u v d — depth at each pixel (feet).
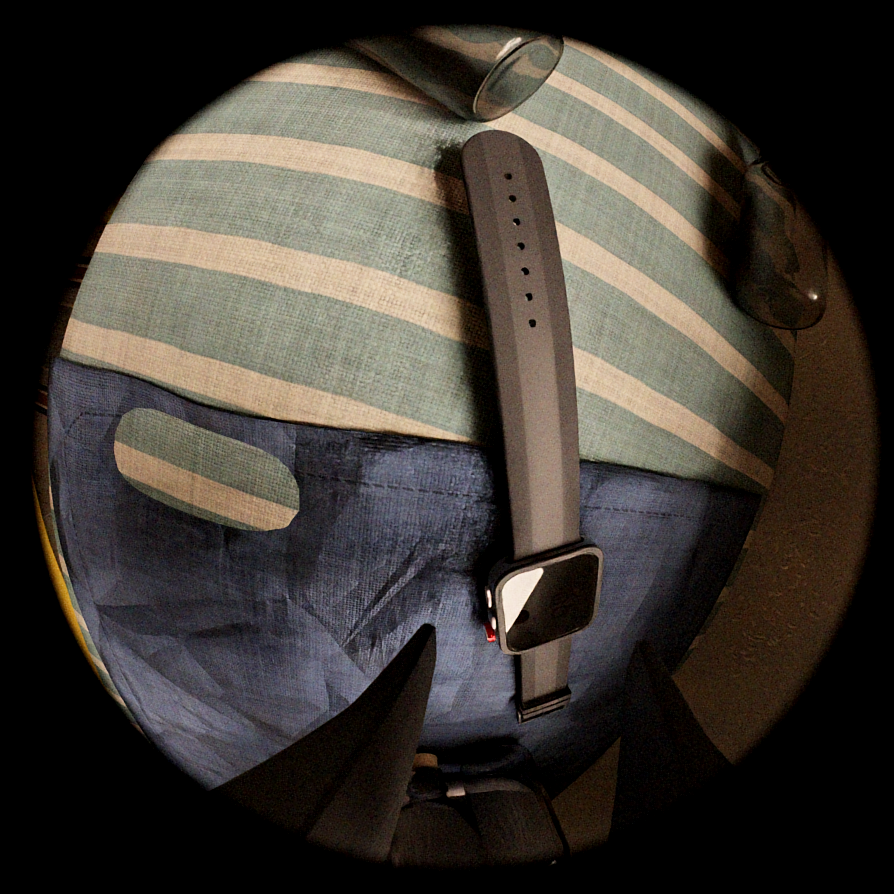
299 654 0.320
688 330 0.318
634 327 0.306
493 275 0.226
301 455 0.276
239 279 0.233
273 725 0.348
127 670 0.287
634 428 0.332
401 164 0.231
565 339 0.250
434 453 0.289
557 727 0.447
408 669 0.181
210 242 0.217
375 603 0.317
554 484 0.285
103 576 0.252
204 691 0.315
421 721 0.196
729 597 0.578
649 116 0.243
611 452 0.334
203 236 0.213
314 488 0.285
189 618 0.286
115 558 0.251
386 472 0.286
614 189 0.265
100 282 0.192
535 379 0.255
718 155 0.266
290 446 0.272
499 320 0.236
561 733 0.458
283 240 0.232
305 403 0.271
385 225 0.245
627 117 0.241
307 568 0.296
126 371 0.225
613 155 0.254
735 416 0.361
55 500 0.217
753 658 0.448
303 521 0.292
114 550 0.248
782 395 0.377
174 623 0.284
